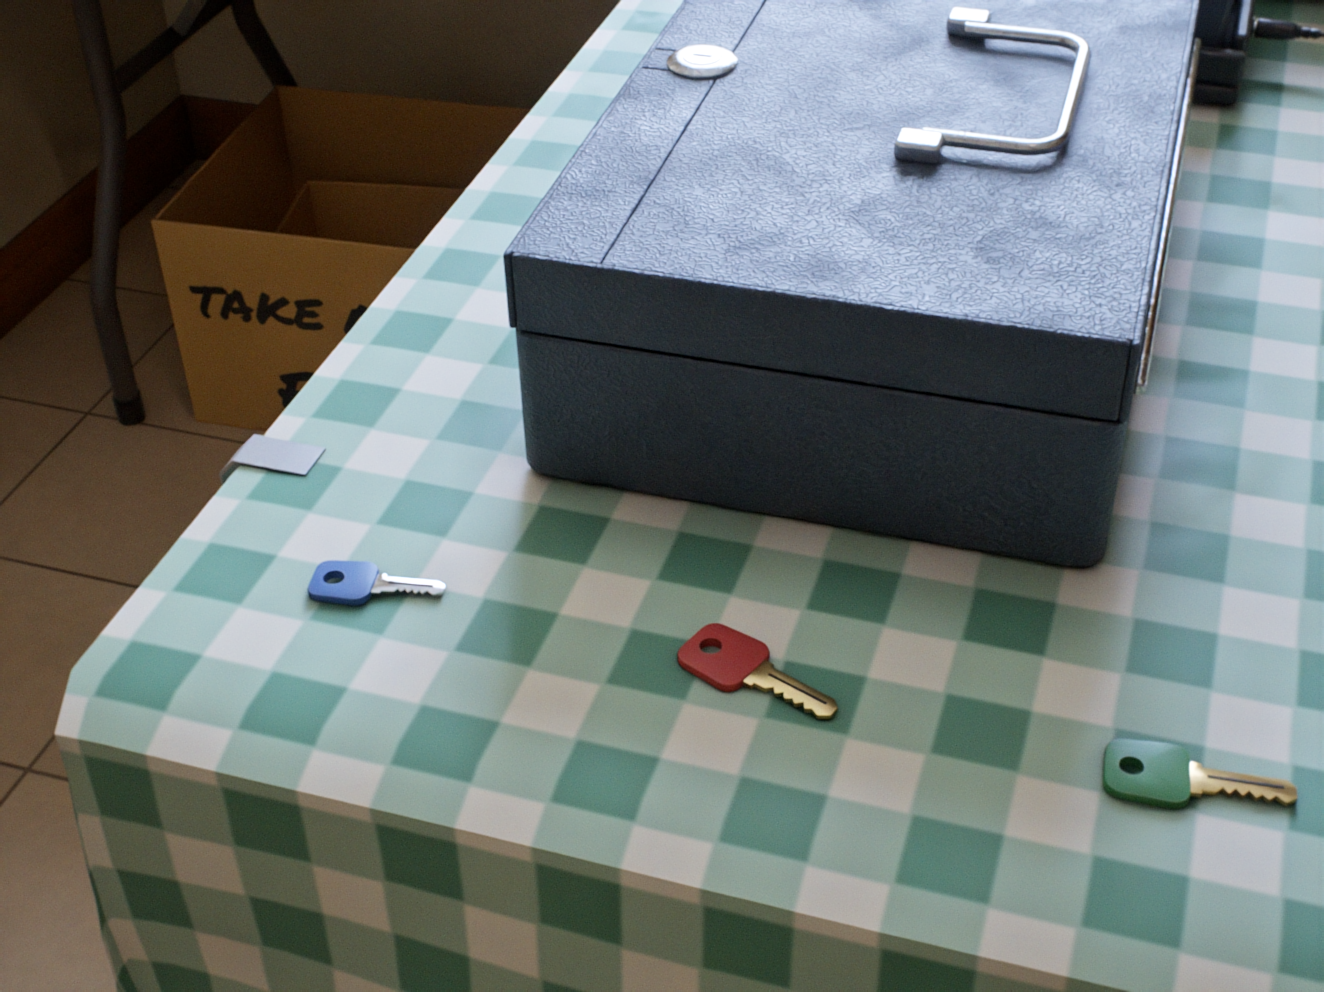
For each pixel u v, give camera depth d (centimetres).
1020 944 47.4
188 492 177.9
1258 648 55.2
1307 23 90.6
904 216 58.5
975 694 53.9
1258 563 58.4
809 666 55.0
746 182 60.5
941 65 67.2
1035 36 67.8
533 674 55.0
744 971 50.6
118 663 55.8
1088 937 47.3
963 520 58.2
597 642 56.1
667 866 49.8
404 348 69.2
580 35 205.8
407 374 67.8
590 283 56.8
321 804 52.5
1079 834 49.6
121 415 186.2
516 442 64.3
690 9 71.7
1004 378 54.4
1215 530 59.7
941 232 57.6
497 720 53.5
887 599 57.4
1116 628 56.1
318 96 194.1
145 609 57.8
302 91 194.2
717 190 60.1
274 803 53.1
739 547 59.5
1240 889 48.0
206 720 54.0
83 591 166.6
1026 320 53.5
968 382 54.9
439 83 215.6
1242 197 77.0
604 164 61.7
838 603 57.3
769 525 60.4
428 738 53.0
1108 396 53.7
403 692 54.5
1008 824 49.9
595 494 61.9
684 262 56.5
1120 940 47.1
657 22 92.3
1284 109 83.3
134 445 184.2
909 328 54.4
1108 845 49.3
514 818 51.1
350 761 52.7
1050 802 50.5
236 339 178.8
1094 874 48.5
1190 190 77.6
